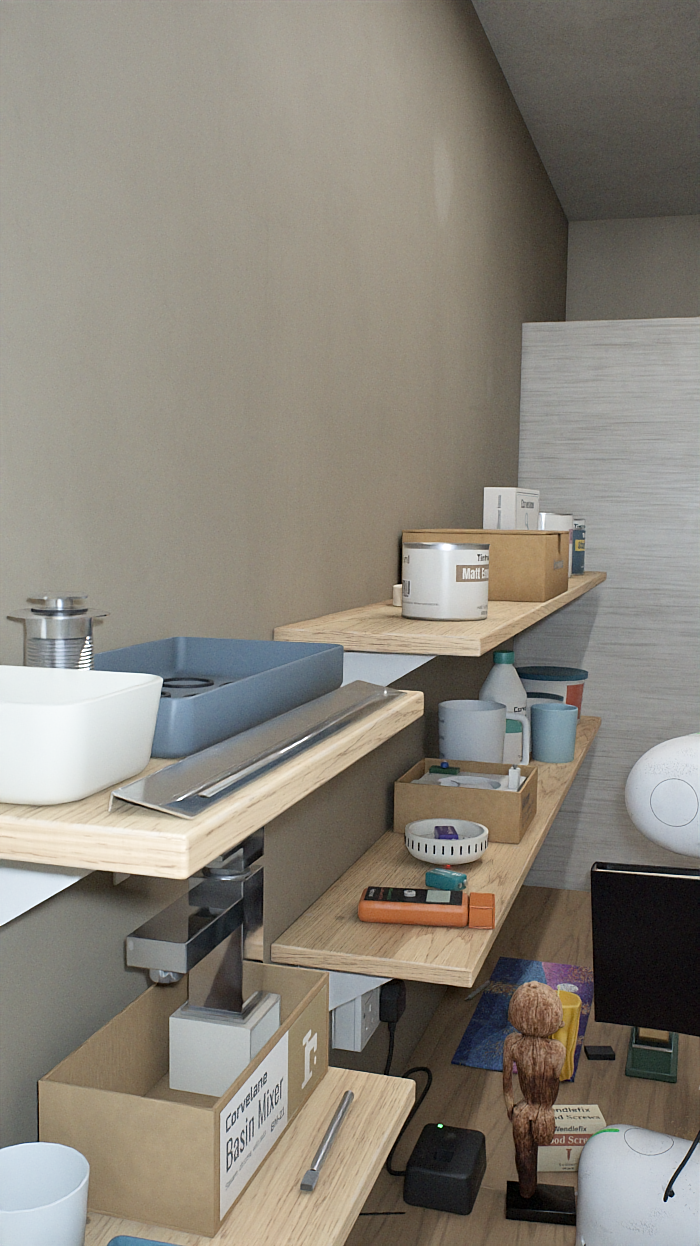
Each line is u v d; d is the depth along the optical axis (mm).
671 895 1698
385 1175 1550
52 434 777
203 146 986
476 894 1321
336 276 1352
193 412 990
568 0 2006
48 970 800
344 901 1368
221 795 549
